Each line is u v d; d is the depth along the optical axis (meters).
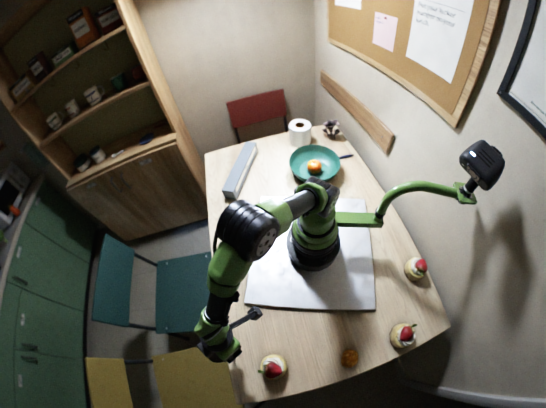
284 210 0.303
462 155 0.295
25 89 0.549
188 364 0.784
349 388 0.969
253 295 0.650
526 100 0.179
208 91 1.161
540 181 0.200
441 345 0.585
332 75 0.993
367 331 0.550
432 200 0.584
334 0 0.629
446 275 0.562
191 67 1.007
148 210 1.411
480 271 0.408
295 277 0.665
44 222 1.114
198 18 0.788
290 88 1.264
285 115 1.366
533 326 0.208
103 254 0.732
